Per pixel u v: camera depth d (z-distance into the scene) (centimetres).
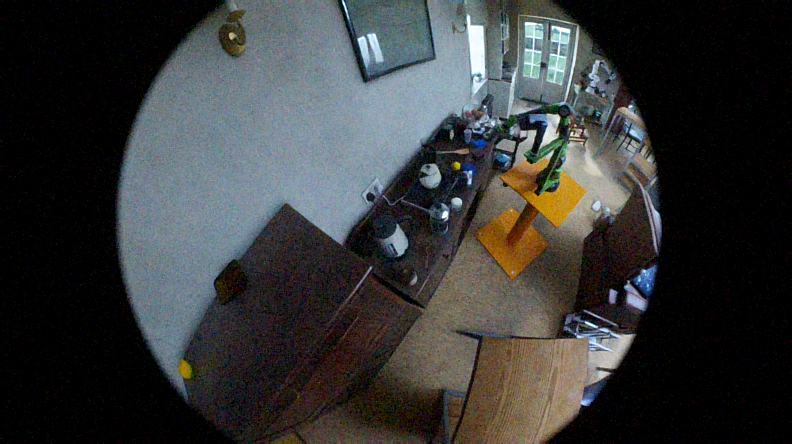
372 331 61.1
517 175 101.7
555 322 101.2
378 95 76.8
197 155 31.1
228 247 47.5
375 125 84.2
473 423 33.0
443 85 121.3
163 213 26.3
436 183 100.4
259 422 22.5
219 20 16.4
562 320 99.0
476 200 158.0
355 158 82.9
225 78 28.2
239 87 32.8
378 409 102.4
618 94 119.5
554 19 118.4
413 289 79.4
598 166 161.5
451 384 103.5
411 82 90.9
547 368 35.3
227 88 30.2
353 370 63.9
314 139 61.8
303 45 40.0
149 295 22.7
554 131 228.4
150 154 19.0
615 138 160.9
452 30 98.5
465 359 112.9
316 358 35.4
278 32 31.5
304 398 38.4
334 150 71.4
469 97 179.4
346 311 38.8
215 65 23.9
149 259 23.3
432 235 92.7
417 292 78.1
